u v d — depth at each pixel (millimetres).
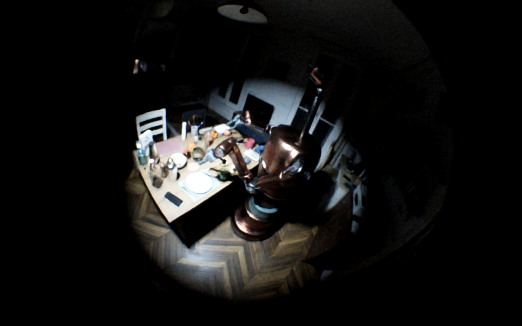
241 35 2896
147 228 874
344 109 2286
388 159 1226
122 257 351
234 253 1099
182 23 1996
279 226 1590
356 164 2235
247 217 1192
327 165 2471
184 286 525
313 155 771
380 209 995
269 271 982
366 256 647
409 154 889
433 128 495
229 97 3676
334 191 1635
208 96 3849
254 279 858
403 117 1265
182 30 2276
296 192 914
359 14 776
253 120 1263
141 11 930
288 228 1590
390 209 813
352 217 997
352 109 2087
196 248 989
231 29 2931
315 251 1042
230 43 3130
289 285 827
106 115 1681
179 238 998
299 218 1783
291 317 380
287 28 2244
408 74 1087
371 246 669
